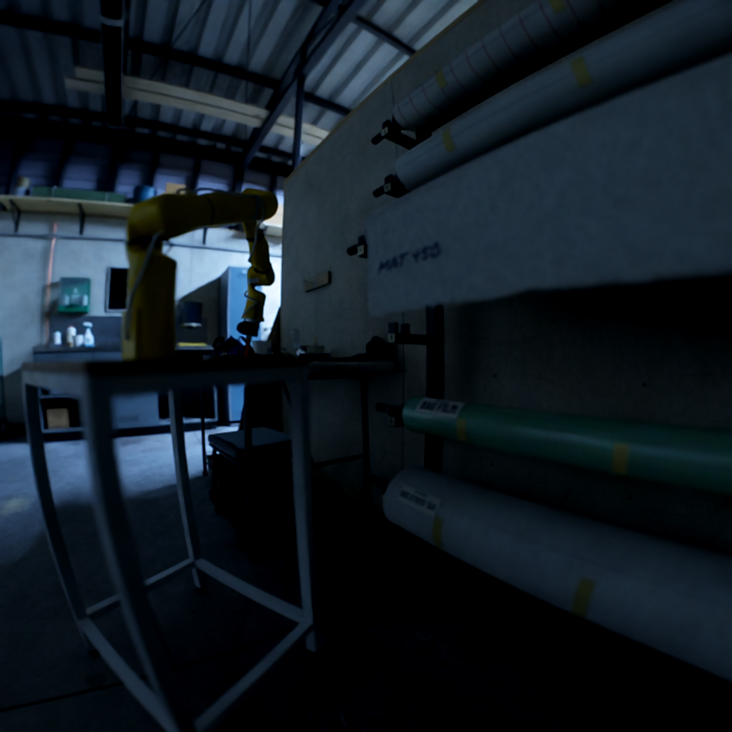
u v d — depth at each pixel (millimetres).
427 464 988
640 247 288
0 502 1125
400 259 631
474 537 565
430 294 571
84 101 2243
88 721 353
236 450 1118
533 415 552
